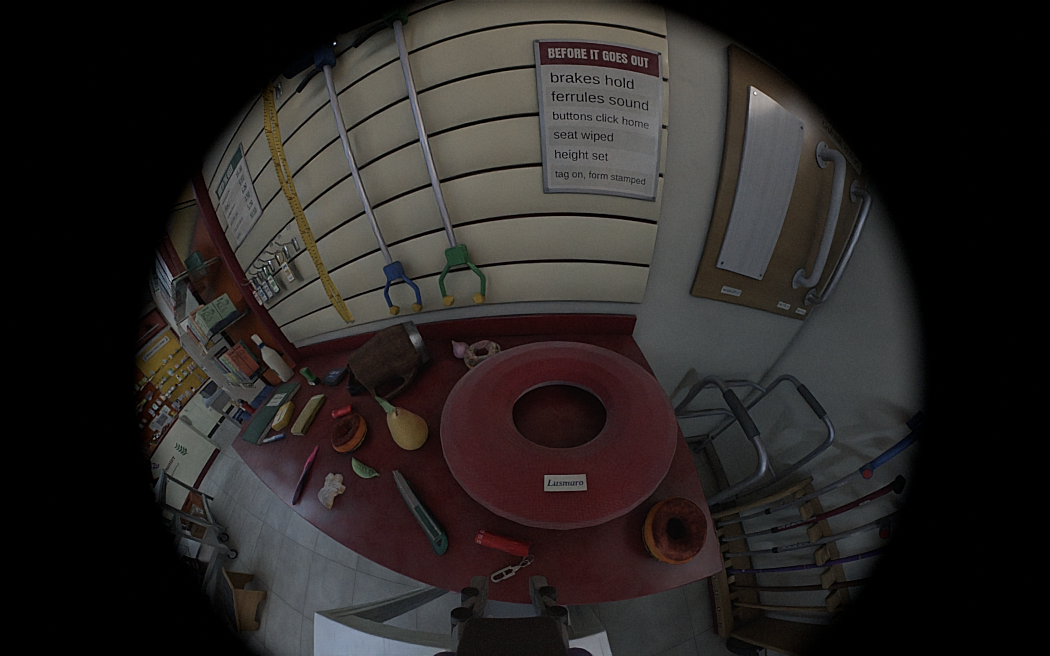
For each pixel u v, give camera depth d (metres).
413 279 0.405
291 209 0.195
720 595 0.341
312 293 0.387
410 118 0.141
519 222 0.313
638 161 0.200
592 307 0.464
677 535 0.167
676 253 0.333
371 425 0.327
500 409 0.277
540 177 0.247
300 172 0.141
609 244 0.331
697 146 0.155
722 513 0.556
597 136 0.179
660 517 0.168
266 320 0.413
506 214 0.301
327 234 0.281
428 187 0.251
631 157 0.197
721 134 0.116
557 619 0.058
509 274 0.395
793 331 0.387
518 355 0.344
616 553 0.168
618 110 0.136
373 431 0.317
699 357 0.546
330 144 0.130
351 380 0.417
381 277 0.384
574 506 0.170
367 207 0.232
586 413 0.328
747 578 0.338
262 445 0.259
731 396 0.365
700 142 0.146
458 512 0.219
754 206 0.183
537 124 0.174
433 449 0.292
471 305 0.475
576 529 0.198
